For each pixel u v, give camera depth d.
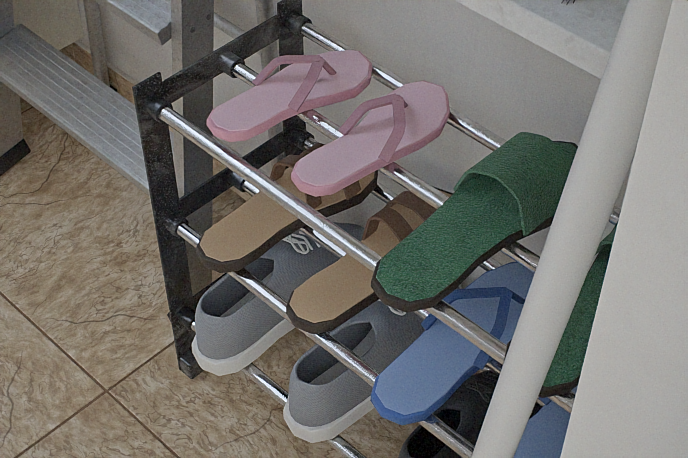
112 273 1.624
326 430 1.288
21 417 1.458
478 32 1.180
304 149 1.411
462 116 1.174
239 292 1.403
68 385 1.492
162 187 1.284
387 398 1.117
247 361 1.370
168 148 1.256
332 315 1.188
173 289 1.401
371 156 1.110
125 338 1.545
